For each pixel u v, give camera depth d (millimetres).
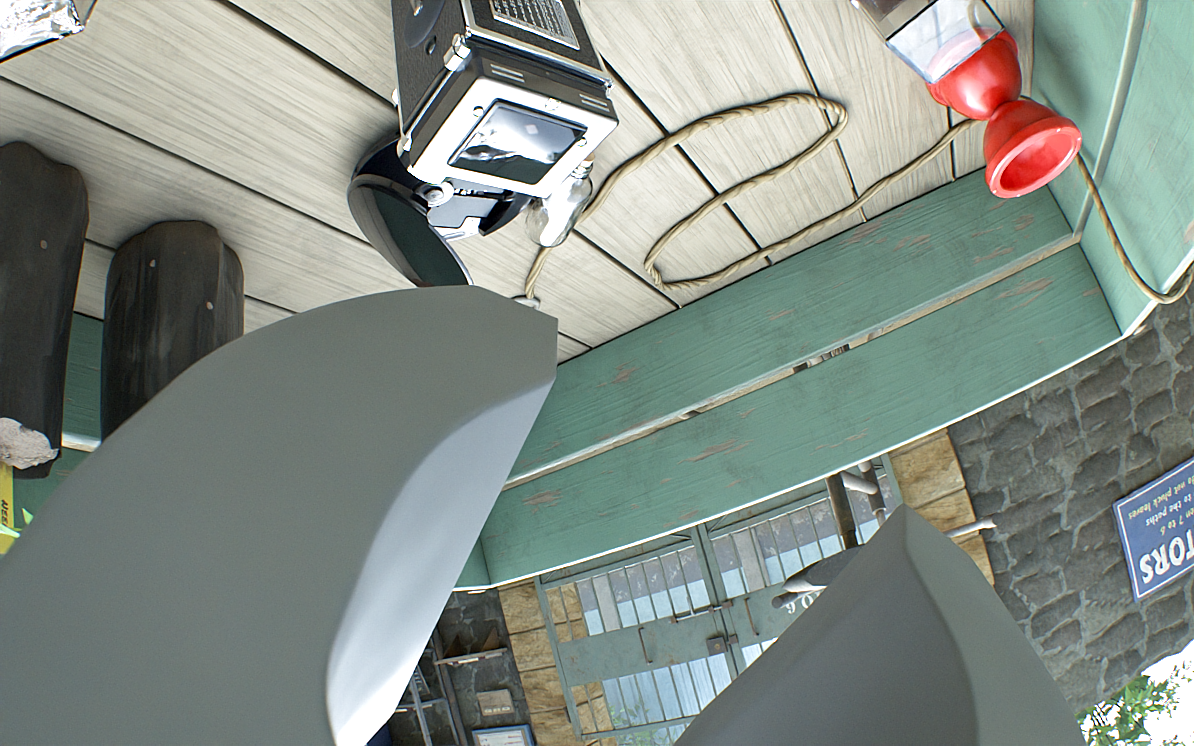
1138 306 490
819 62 482
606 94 305
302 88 386
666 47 440
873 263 733
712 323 821
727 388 794
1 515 302
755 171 610
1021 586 2702
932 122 585
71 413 464
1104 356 2687
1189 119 269
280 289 588
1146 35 273
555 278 708
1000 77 455
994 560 2809
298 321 51
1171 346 2479
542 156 300
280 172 451
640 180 585
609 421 862
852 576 86
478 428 53
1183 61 243
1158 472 2413
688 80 477
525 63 271
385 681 78
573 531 854
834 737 60
